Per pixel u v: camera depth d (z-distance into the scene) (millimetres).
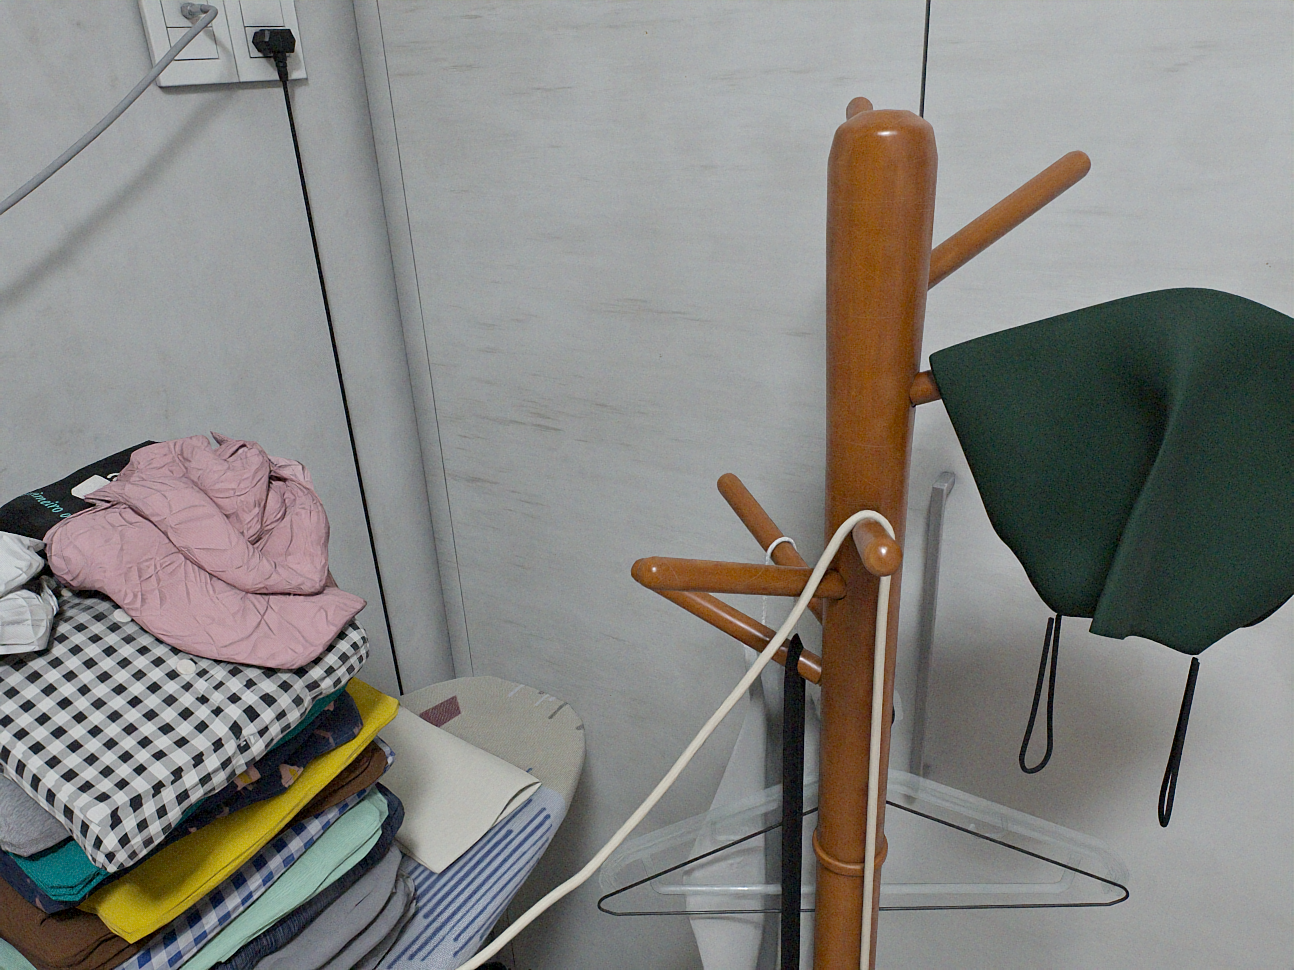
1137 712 848
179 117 877
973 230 545
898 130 474
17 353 796
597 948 1412
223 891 657
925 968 1090
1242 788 824
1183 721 525
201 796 569
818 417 906
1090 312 475
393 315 1137
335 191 1036
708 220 890
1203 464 474
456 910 849
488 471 1164
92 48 804
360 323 1097
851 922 687
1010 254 764
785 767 664
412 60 999
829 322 531
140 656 596
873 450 541
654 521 1057
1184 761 842
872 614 584
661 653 1125
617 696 1191
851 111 621
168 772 555
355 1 1010
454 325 1105
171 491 652
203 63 878
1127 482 492
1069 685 873
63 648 580
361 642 676
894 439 540
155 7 833
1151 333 456
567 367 1041
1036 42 702
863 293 506
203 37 874
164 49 846
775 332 897
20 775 527
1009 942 1014
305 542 672
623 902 1338
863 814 648
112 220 842
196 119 891
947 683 938
